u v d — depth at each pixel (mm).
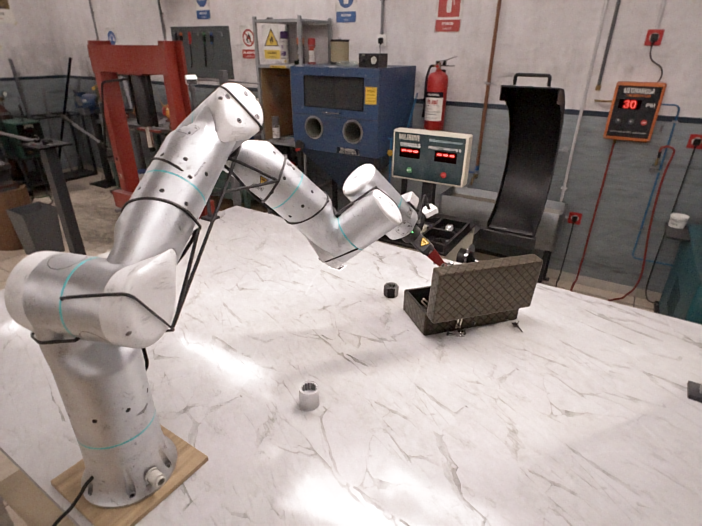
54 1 5314
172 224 671
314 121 3420
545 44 2914
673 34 2572
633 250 3076
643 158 2873
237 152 878
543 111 2154
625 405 987
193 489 793
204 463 839
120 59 2292
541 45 2928
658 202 2922
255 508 762
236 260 1634
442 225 2188
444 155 2109
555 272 3440
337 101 3822
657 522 744
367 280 1502
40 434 902
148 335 621
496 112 3227
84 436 700
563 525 738
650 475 826
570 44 2845
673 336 1224
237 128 783
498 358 1132
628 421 945
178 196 687
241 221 1993
